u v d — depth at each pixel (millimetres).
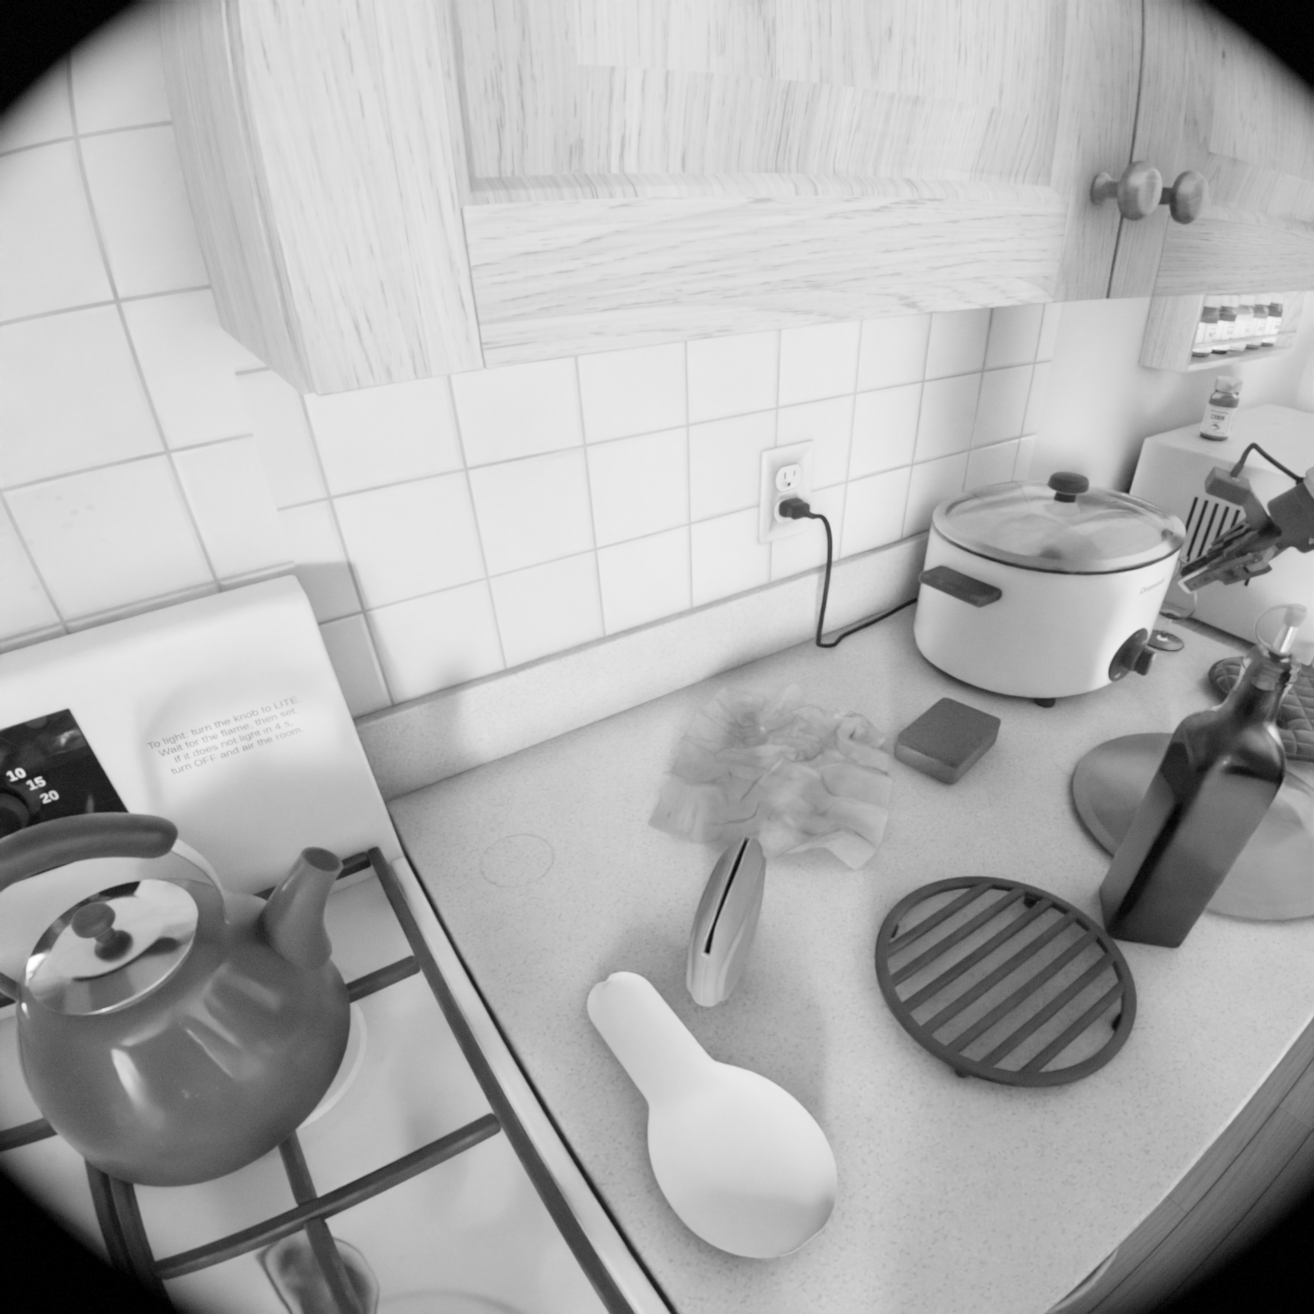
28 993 360
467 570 653
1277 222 524
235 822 552
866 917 575
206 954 390
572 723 788
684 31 240
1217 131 429
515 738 755
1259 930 535
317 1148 434
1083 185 382
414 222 227
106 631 479
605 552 724
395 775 697
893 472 896
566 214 252
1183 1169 389
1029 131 348
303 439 531
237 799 546
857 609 962
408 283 236
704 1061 463
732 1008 512
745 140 278
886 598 985
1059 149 368
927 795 691
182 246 433
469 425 594
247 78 184
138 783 501
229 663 505
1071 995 486
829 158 302
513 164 241
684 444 714
